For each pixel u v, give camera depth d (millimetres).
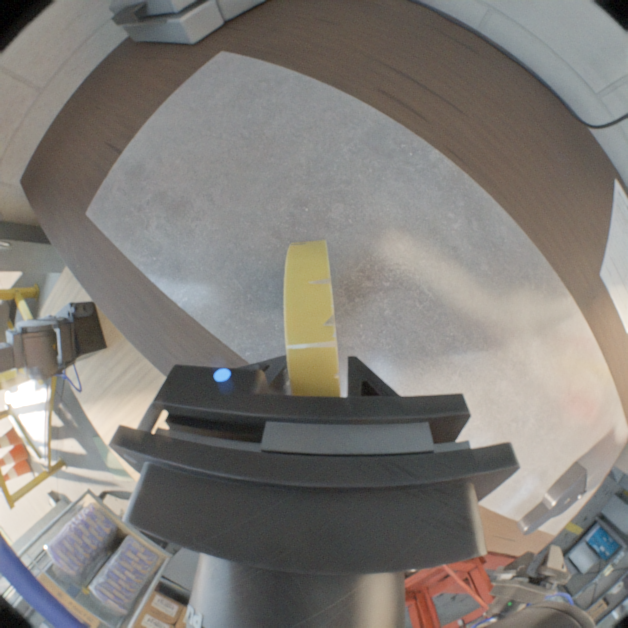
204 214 201
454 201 197
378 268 205
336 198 199
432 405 60
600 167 180
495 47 161
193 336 215
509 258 201
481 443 222
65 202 199
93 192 199
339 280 206
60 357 276
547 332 208
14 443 945
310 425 60
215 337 214
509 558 1046
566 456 226
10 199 207
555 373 213
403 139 191
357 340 211
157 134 191
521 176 192
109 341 376
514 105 179
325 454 54
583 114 160
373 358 213
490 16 117
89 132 187
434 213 199
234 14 152
